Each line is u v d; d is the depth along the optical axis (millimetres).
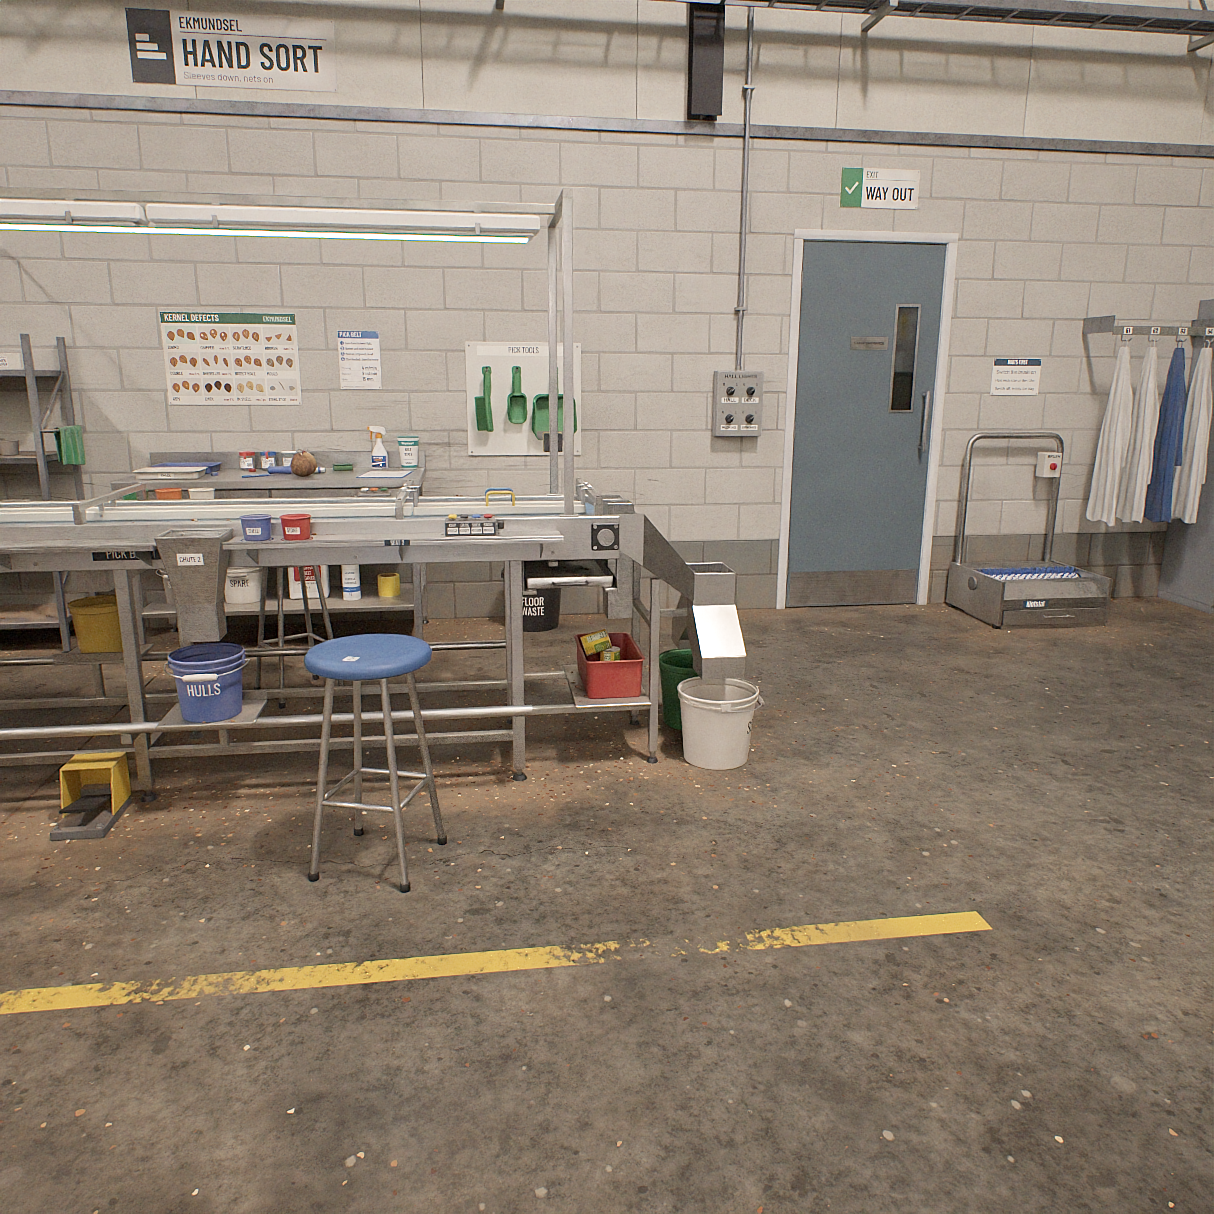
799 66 4900
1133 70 5159
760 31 4833
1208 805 3038
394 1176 1615
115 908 2418
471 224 2983
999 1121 1742
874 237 5150
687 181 4952
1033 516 5695
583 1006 2053
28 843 2749
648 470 5281
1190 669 4461
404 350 4942
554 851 2721
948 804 3035
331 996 2081
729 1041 1947
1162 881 2577
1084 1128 1726
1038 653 4707
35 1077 1837
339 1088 1813
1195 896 2503
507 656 3650
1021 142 5149
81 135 4497
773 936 2313
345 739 3086
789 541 5503
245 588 4668
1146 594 5935
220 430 4899
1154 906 2454
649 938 2302
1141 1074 1861
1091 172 5257
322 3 4516
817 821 2913
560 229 4916
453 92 4689
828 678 4297
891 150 5070
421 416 5030
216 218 2869
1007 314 5377
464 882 2552
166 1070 1857
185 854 2692
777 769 3298
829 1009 2047
